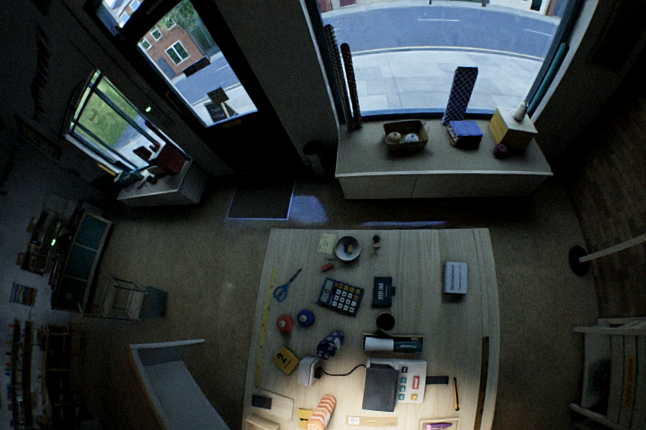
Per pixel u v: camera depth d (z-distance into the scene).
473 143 1.283
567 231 1.092
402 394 0.439
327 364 0.591
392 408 0.383
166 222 2.650
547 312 0.906
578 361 0.562
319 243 0.833
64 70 0.722
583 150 0.950
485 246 0.627
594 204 0.868
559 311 0.856
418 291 0.636
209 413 0.996
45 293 1.930
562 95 0.772
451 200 1.641
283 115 1.604
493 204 1.491
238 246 2.034
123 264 2.579
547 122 1.041
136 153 2.153
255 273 1.828
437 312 0.580
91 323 2.166
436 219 1.606
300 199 2.103
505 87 2.142
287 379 0.588
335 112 1.607
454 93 1.153
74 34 0.504
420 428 0.376
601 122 0.671
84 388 1.392
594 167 0.841
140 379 0.693
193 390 1.120
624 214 0.533
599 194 0.805
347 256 0.771
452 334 0.526
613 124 0.548
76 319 2.402
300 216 2.002
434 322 0.567
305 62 1.131
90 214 2.774
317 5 0.850
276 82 1.293
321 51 1.145
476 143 1.277
